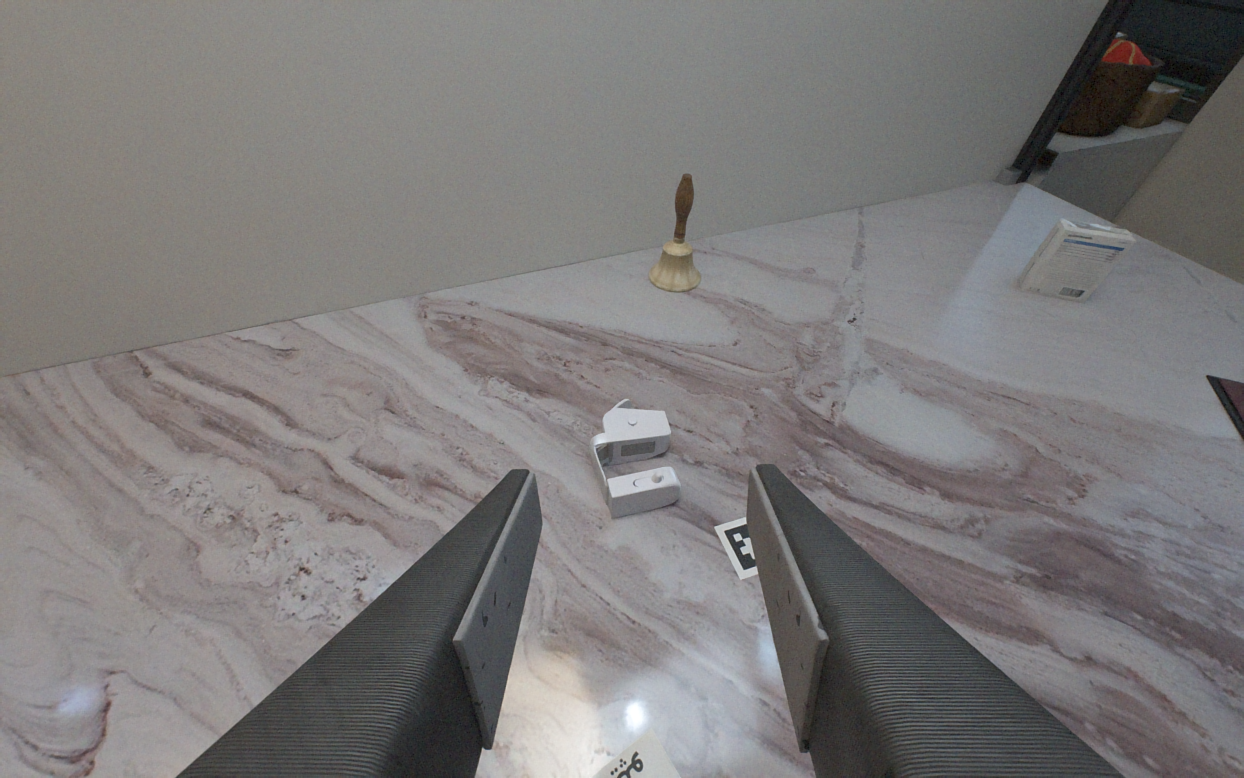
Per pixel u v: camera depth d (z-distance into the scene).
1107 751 0.371
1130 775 0.362
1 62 0.430
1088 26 0.875
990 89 0.887
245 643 0.404
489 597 0.068
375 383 0.605
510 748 0.361
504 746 0.362
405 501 0.496
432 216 0.661
